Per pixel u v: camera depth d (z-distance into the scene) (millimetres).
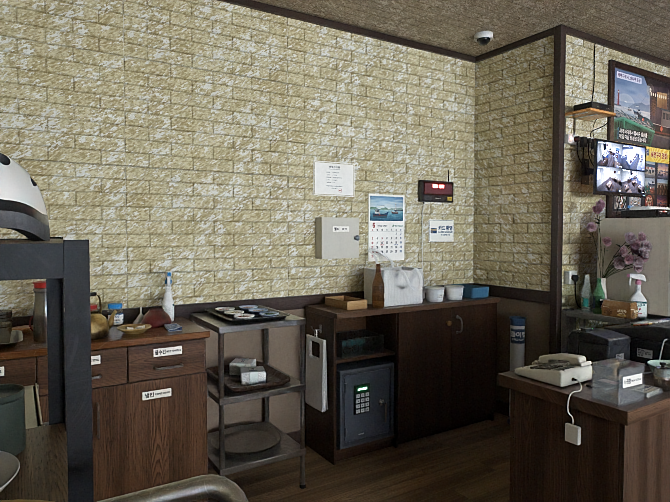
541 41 3339
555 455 1799
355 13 3041
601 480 1658
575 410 1731
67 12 2408
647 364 2064
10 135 2305
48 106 2379
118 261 2565
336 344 2953
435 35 3382
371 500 2481
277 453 2543
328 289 3208
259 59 2919
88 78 2469
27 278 637
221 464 2367
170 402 2234
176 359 2242
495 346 3492
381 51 3366
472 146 3830
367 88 3317
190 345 2272
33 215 757
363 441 2950
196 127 2743
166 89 2662
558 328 3271
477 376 3408
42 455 908
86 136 2467
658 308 2960
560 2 2894
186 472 2280
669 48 3621
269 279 3001
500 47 3594
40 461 884
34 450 929
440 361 3229
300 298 3082
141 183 2605
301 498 2499
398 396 3059
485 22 3171
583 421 1707
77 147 2449
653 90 3799
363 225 3332
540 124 3357
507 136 3592
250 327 2419
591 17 3097
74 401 667
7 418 885
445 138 3693
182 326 2413
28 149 2342
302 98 3073
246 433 2789
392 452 3020
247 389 2429
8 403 886
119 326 2271
